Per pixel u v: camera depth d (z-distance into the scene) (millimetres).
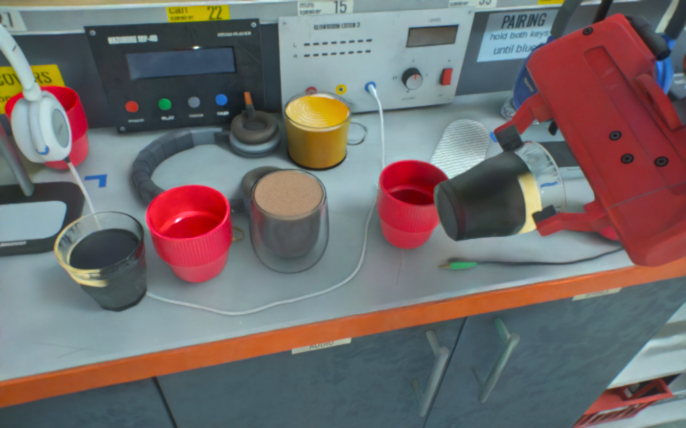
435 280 576
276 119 780
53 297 533
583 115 387
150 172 662
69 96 653
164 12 625
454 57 764
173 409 617
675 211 328
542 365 805
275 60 730
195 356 509
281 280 564
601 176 362
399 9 696
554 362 808
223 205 531
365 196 669
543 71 421
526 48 821
